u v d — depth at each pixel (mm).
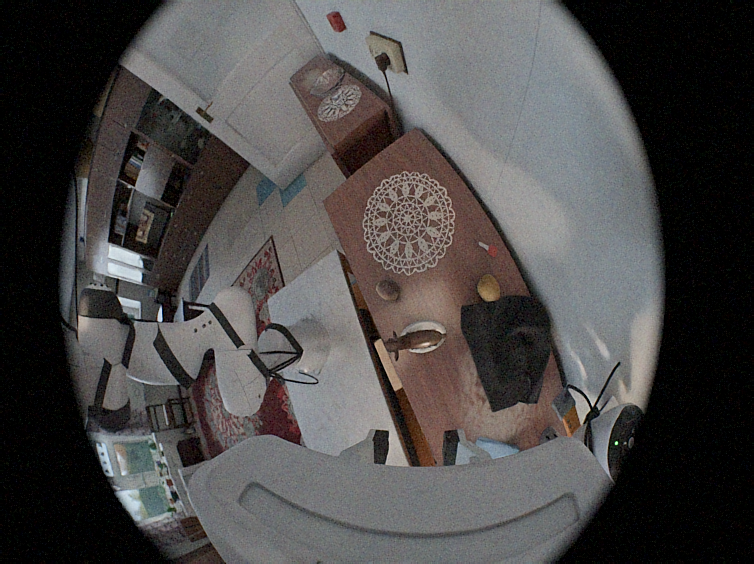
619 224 75
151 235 1733
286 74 915
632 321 67
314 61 791
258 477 62
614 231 87
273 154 1372
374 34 350
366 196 547
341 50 636
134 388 1388
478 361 366
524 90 139
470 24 134
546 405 285
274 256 1625
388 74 476
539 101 127
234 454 68
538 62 89
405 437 768
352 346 629
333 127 608
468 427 359
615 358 103
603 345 137
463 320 401
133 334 173
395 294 443
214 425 1749
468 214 435
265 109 1042
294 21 635
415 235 479
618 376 91
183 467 1365
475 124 294
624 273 80
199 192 1844
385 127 651
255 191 1935
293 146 1421
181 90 554
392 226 502
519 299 359
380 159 550
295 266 1522
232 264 1895
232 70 697
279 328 488
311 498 57
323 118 636
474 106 262
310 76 758
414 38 258
